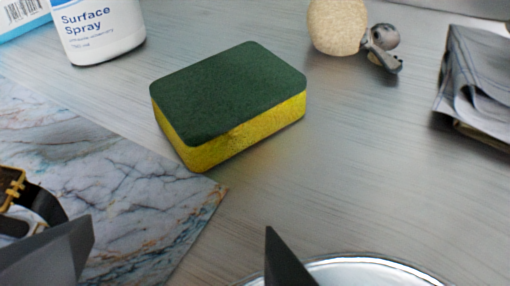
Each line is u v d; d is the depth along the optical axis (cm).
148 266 17.8
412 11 35.2
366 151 22.5
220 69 26.4
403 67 28.6
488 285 16.0
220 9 40.7
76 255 9.8
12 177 18.3
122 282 17.2
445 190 19.0
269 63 26.3
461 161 20.3
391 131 23.4
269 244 8.8
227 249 18.5
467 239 17.1
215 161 22.6
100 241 19.4
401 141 22.6
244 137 23.2
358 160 22.0
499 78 22.6
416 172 20.3
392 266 11.3
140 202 21.4
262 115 23.3
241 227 19.5
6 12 39.8
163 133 26.2
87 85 32.2
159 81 26.0
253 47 28.3
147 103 29.2
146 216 20.5
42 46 38.9
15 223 20.5
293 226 19.0
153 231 19.7
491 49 25.4
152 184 22.4
